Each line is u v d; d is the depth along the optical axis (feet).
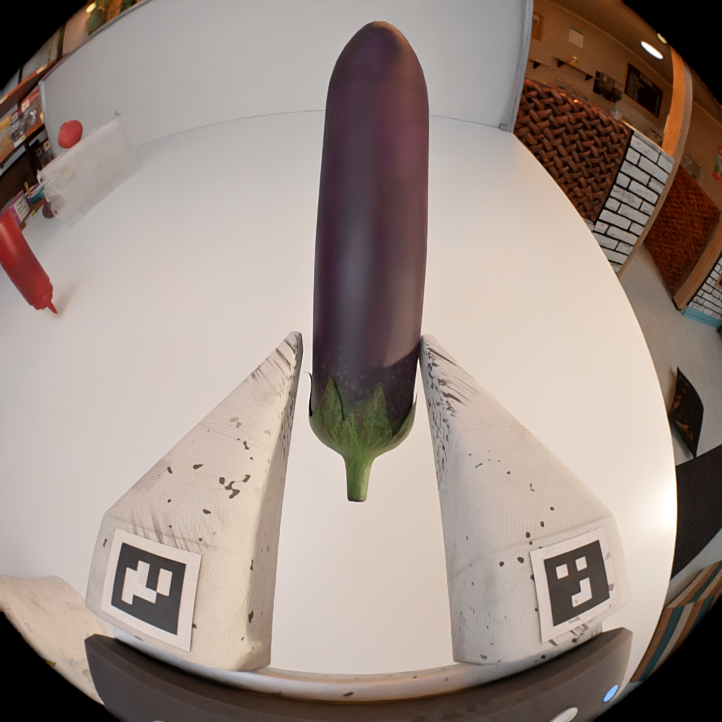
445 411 0.241
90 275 1.224
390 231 0.302
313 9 1.344
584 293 1.137
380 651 0.528
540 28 4.924
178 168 1.774
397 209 0.308
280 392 0.248
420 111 0.338
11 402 0.825
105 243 1.360
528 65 6.848
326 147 0.346
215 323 1.041
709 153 3.095
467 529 0.167
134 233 1.374
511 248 1.257
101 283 1.184
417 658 0.509
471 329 1.027
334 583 0.640
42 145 2.116
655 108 5.161
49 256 1.397
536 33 5.251
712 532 1.938
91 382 0.911
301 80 2.006
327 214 0.324
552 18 4.129
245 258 1.207
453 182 1.542
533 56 6.371
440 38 1.546
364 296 0.290
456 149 1.817
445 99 2.091
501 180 1.606
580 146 2.891
